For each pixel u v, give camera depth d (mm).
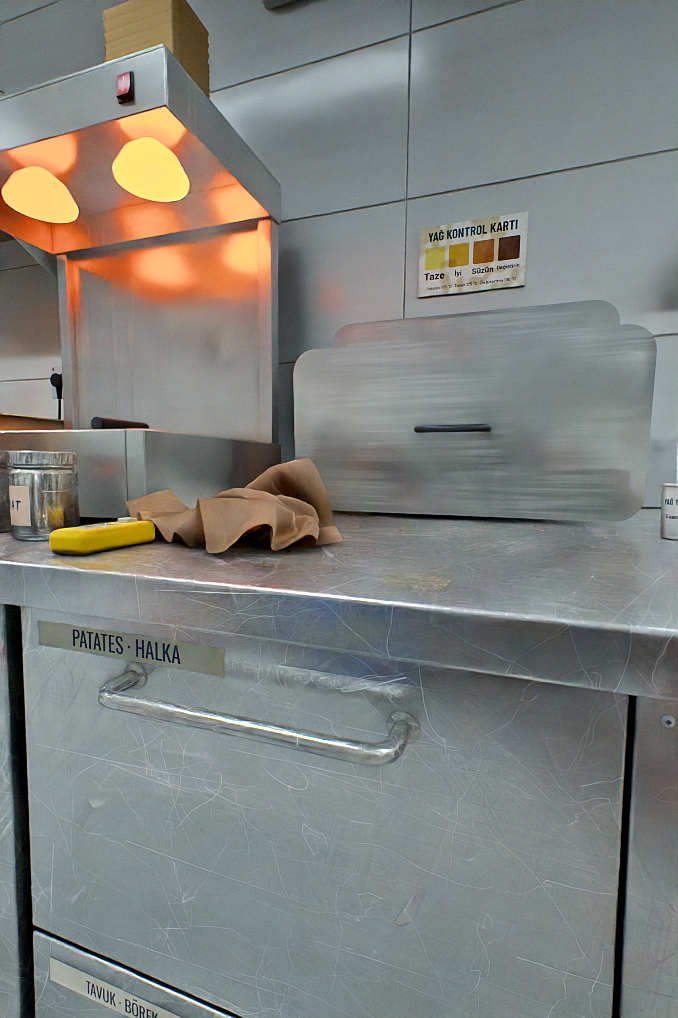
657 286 850
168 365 1085
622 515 746
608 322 821
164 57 661
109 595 396
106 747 451
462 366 791
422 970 361
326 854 381
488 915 341
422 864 355
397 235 992
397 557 472
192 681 412
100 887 467
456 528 712
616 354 716
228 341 1029
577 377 737
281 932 401
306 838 386
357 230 1019
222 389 1043
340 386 864
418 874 356
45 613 464
